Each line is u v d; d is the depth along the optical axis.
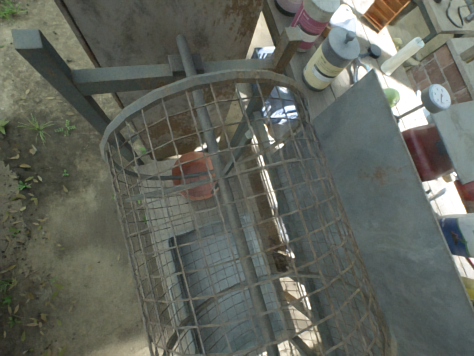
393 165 0.271
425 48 2.194
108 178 1.165
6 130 1.083
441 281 0.251
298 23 0.572
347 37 0.487
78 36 0.405
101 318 1.031
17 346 0.934
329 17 0.539
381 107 0.267
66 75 0.311
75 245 1.063
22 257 1.000
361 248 0.361
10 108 1.107
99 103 1.233
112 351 1.018
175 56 0.365
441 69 1.466
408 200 0.264
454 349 0.257
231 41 0.524
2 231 0.992
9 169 1.053
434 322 0.272
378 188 0.300
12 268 0.973
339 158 0.356
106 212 1.130
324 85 0.600
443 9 1.481
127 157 0.671
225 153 0.869
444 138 0.429
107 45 0.440
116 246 1.109
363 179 0.321
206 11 0.430
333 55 0.505
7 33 1.179
